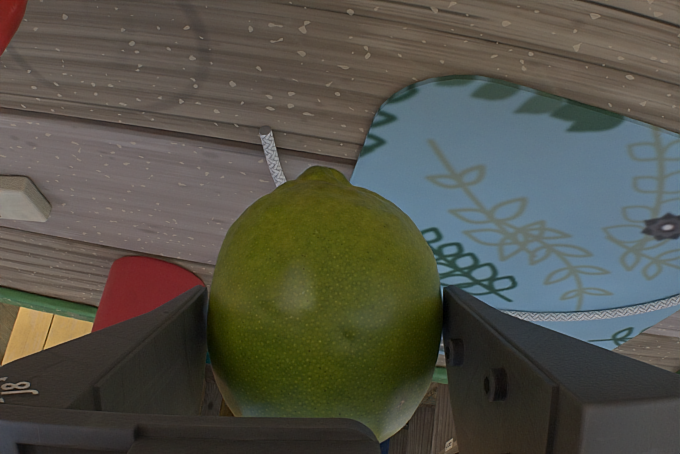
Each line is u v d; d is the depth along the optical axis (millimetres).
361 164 218
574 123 183
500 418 109
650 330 309
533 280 274
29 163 251
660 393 81
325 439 74
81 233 303
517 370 102
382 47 172
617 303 283
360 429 75
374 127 200
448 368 148
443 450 2117
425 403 2846
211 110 207
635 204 214
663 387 83
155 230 288
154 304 303
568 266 259
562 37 158
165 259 318
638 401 79
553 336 110
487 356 118
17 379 85
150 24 175
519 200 223
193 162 235
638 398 80
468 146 201
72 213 285
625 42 155
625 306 285
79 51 188
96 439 72
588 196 214
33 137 234
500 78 176
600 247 242
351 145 213
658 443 80
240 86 195
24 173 259
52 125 225
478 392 123
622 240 235
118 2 169
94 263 335
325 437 74
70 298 392
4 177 260
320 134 211
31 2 171
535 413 93
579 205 220
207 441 73
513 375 103
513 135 193
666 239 230
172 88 199
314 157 226
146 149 231
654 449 80
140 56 188
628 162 194
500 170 209
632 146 187
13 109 226
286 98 197
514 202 224
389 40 170
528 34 160
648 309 276
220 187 247
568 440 83
